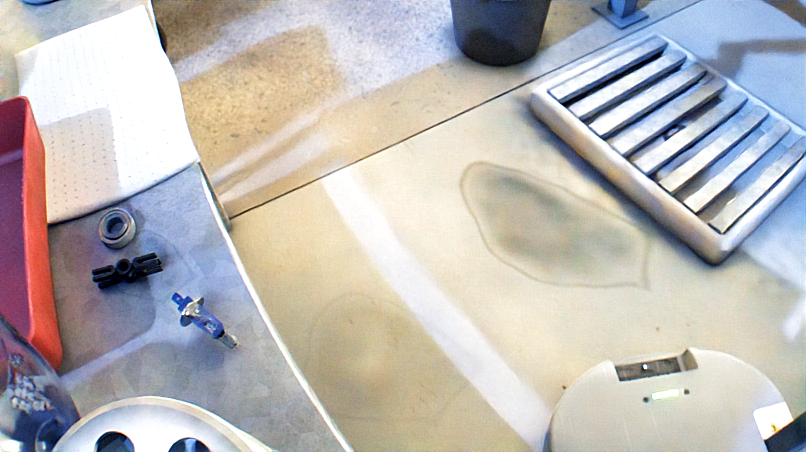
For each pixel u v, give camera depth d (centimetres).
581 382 67.9
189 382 21.2
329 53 133.4
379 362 75.6
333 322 78.9
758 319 97.3
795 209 122.5
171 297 25.0
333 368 72.0
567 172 120.3
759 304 100.2
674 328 93.4
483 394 75.9
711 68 149.0
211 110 107.5
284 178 100.0
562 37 159.3
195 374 21.8
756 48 173.0
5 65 32.4
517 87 139.5
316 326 77.2
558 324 90.1
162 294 24.8
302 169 103.2
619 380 73.7
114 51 38.7
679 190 120.5
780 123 135.8
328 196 100.0
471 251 98.8
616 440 61.2
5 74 31.7
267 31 133.8
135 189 29.4
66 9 41.0
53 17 39.5
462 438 68.5
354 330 79.0
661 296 98.9
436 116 125.3
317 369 70.8
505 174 116.3
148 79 37.8
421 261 94.2
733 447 62.2
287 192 97.7
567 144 126.4
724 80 146.3
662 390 68.7
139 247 26.6
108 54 38.2
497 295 92.4
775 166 123.4
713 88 142.4
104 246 25.3
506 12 133.0
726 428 64.6
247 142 104.0
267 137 106.9
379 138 115.8
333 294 83.3
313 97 120.1
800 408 81.8
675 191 114.4
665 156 120.4
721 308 98.4
